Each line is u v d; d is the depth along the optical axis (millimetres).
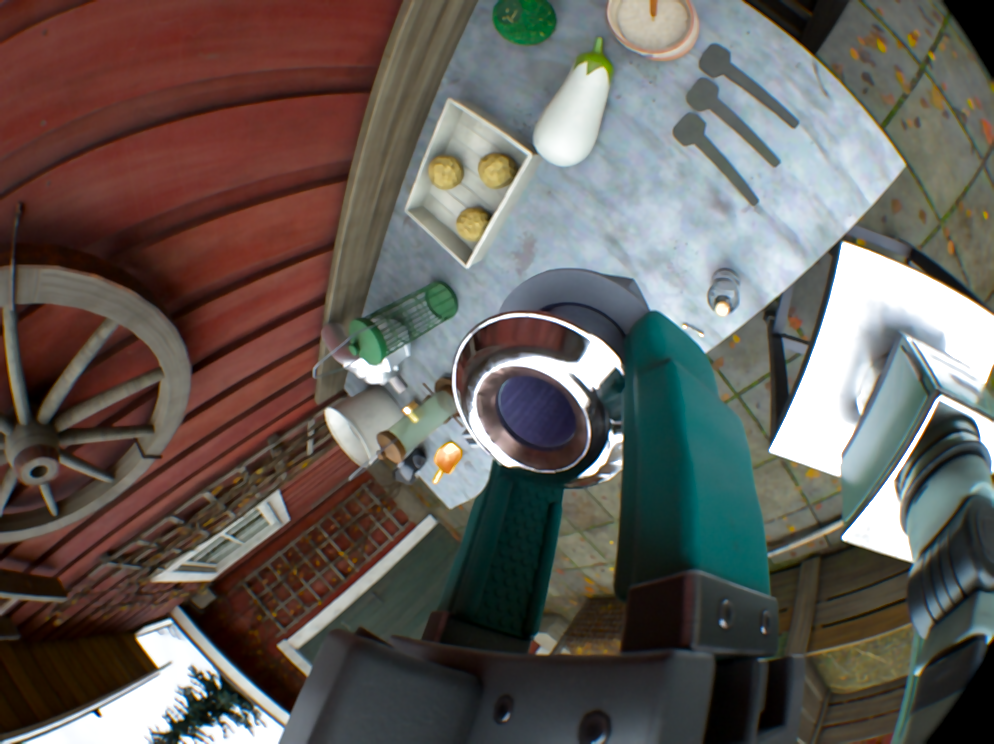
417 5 324
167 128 262
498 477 120
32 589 314
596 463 93
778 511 1175
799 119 220
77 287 244
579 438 95
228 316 597
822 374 415
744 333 1050
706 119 297
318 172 529
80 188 215
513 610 92
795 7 265
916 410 184
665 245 412
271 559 2773
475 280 655
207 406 749
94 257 267
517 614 92
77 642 727
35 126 117
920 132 270
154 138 258
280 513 2151
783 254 310
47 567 435
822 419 436
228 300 567
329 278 753
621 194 417
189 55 212
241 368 749
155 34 162
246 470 1217
